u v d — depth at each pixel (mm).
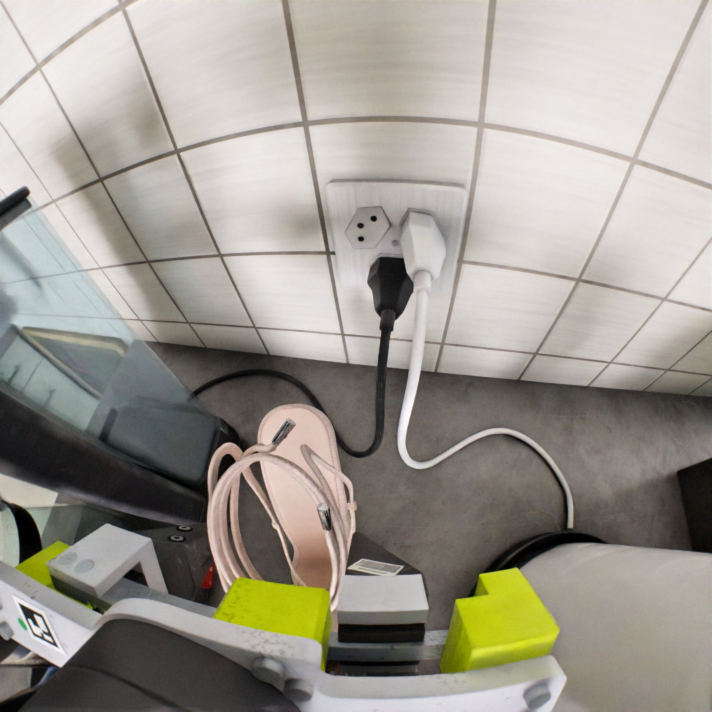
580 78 85
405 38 93
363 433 295
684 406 252
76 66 98
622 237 146
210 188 183
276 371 341
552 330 237
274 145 153
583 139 109
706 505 160
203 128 143
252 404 324
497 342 267
